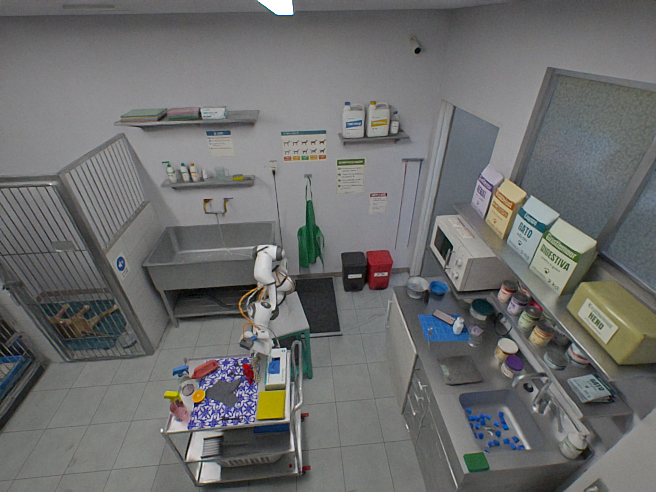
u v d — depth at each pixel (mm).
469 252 1753
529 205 1540
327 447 2314
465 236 1878
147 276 2965
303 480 2149
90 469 2223
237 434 1972
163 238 3139
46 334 2690
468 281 1807
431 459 1879
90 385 2750
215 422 1686
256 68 2556
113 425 2468
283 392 1796
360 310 3421
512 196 1640
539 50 1608
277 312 1910
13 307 2524
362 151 3020
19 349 2702
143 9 1822
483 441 1668
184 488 2122
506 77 1874
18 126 2649
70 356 2954
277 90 2660
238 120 2482
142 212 2943
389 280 3815
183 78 2553
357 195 3281
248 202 3222
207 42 2430
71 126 2683
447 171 3074
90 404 2610
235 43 2449
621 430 1293
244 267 2880
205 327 3262
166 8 1774
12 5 1372
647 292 1189
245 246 3470
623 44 1195
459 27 2373
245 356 2023
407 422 2333
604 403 1264
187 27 2367
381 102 2667
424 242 3600
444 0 1586
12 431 2443
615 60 1229
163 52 2443
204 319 3352
